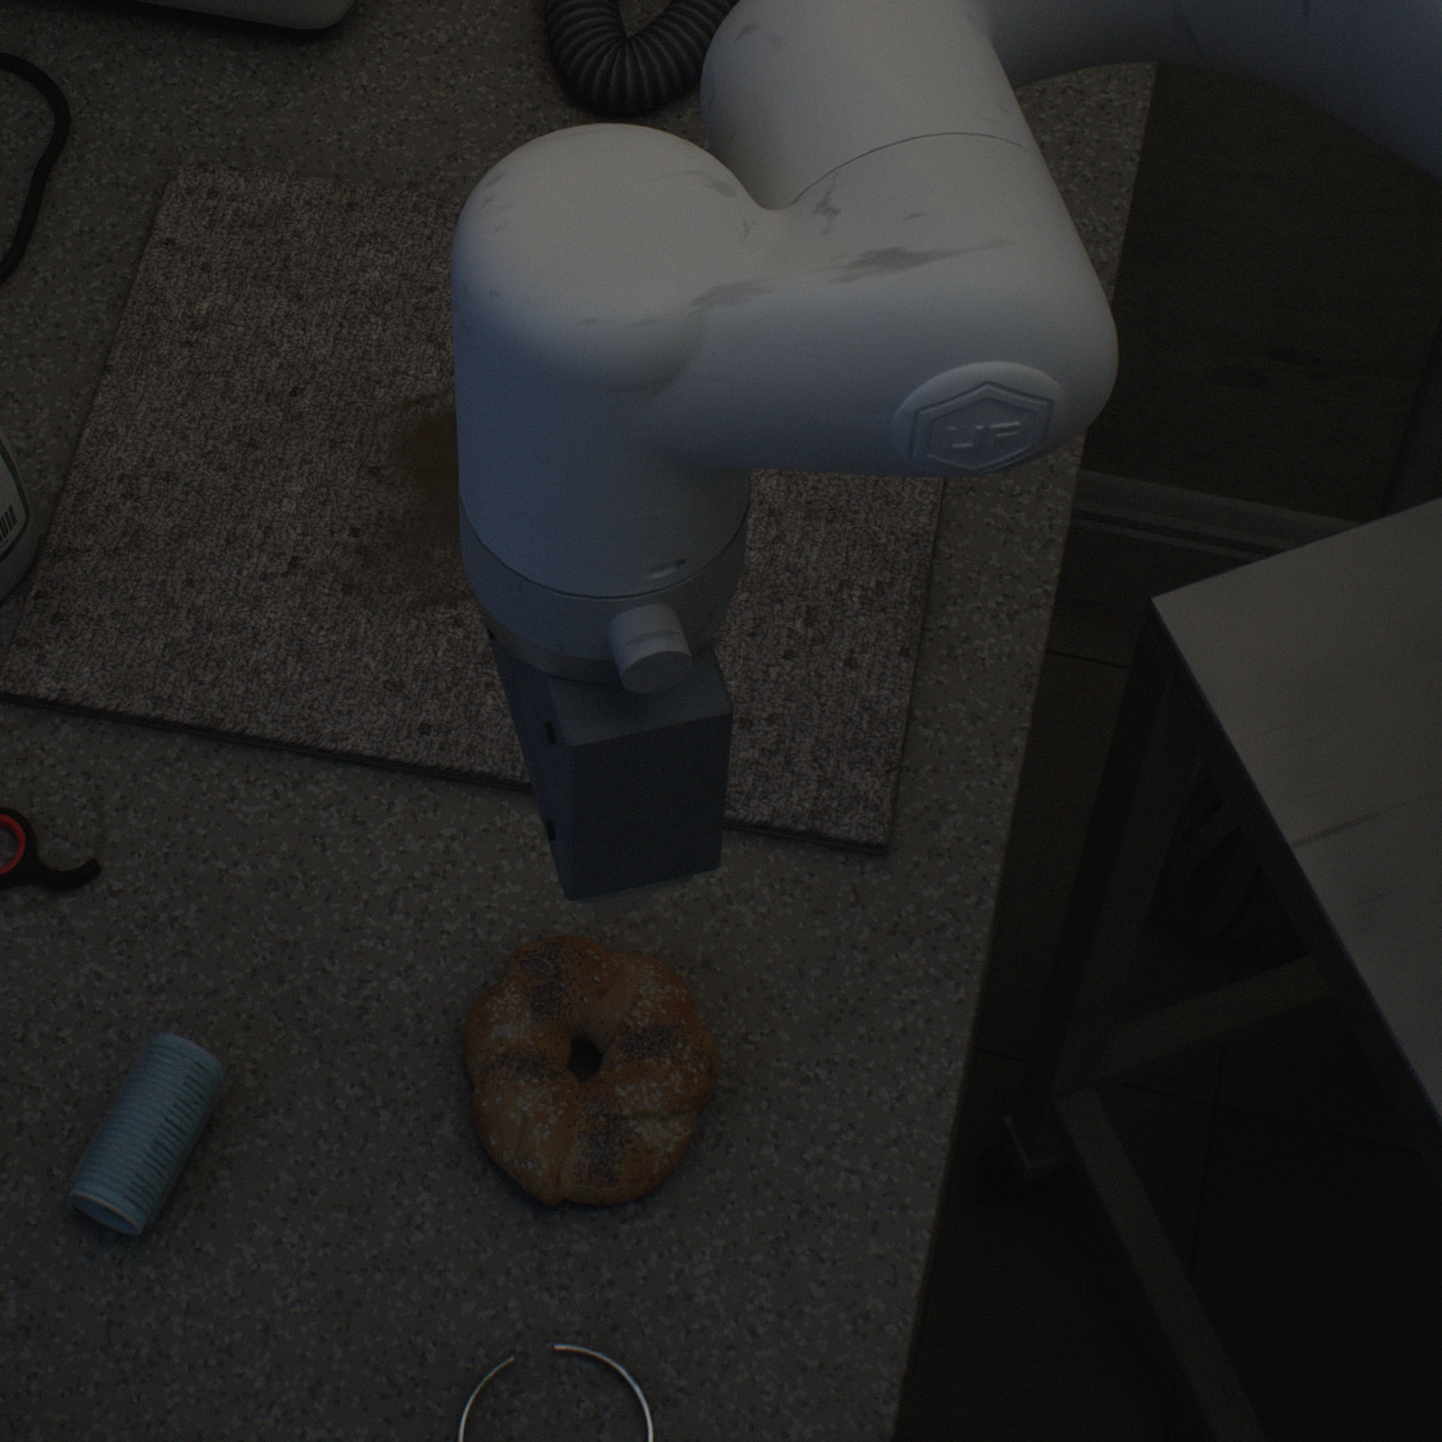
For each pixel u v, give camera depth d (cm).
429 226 125.9
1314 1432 184.2
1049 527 116.9
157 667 115.2
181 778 113.6
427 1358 101.0
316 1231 103.6
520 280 68.9
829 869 109.7
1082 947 159.1
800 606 114.7
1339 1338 187.2
